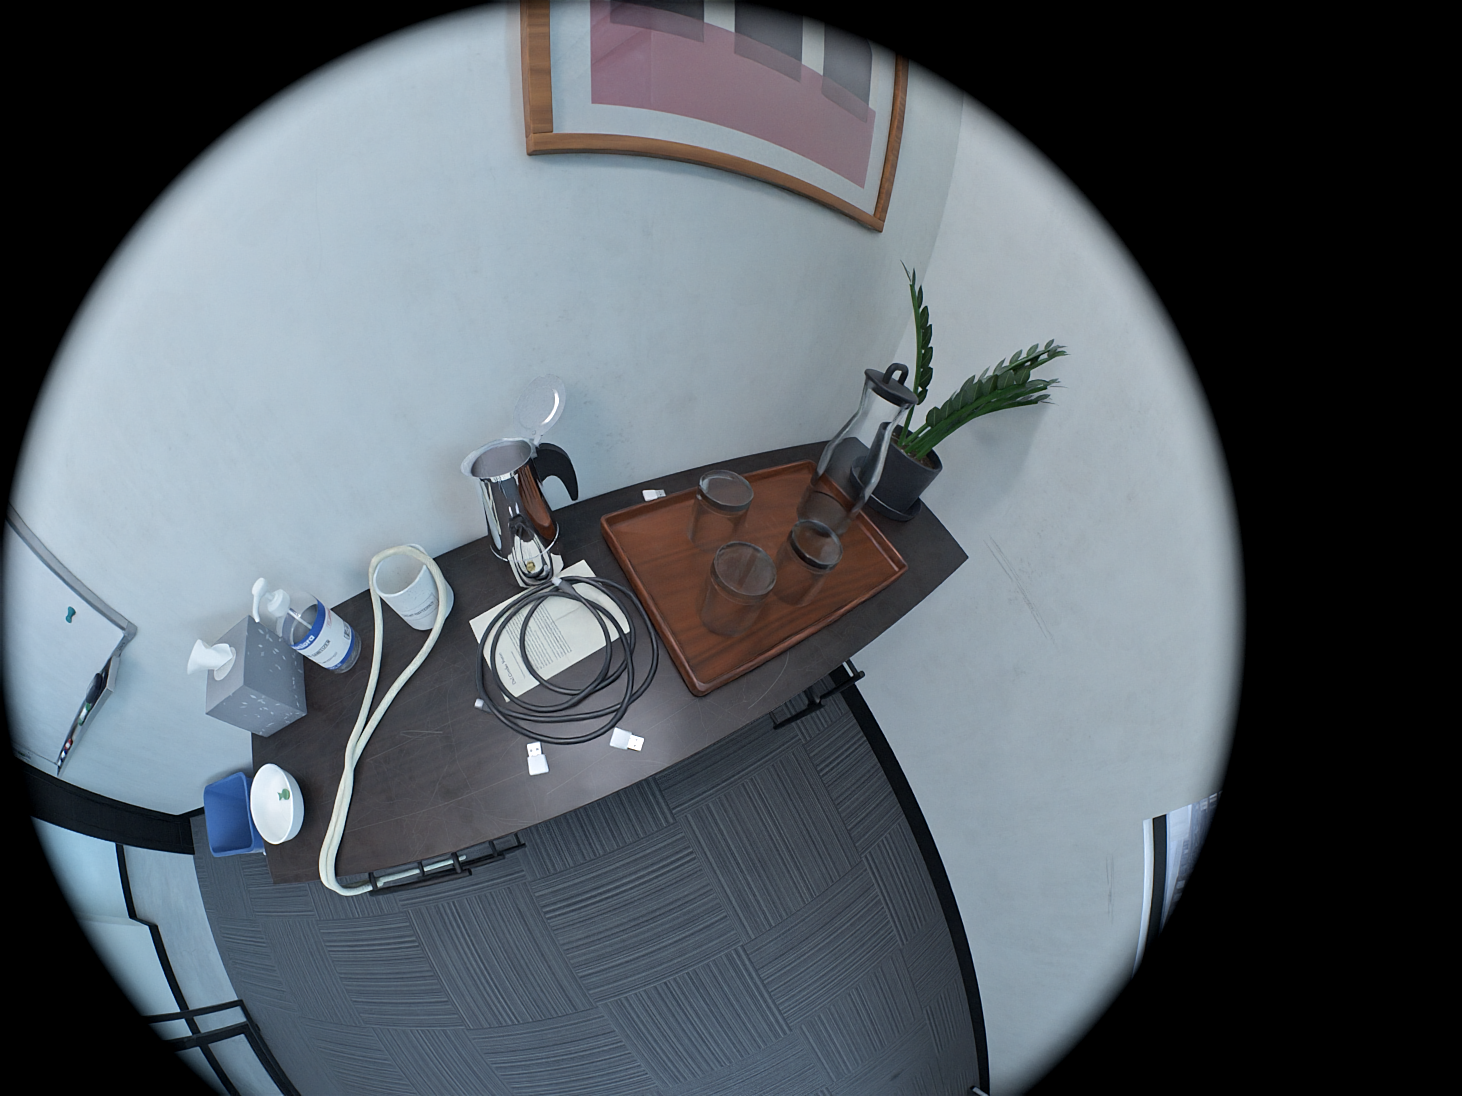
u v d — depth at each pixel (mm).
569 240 212
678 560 474
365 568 438
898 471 470
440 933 730
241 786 624
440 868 846
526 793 340
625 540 491
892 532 527
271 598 273
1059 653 329
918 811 814
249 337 125
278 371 174
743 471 583
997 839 478
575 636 429
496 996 630
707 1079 437
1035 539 346
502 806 332
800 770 1005
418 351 251
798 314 362
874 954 633
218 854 429
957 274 225
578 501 544
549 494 505
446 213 142
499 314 258
